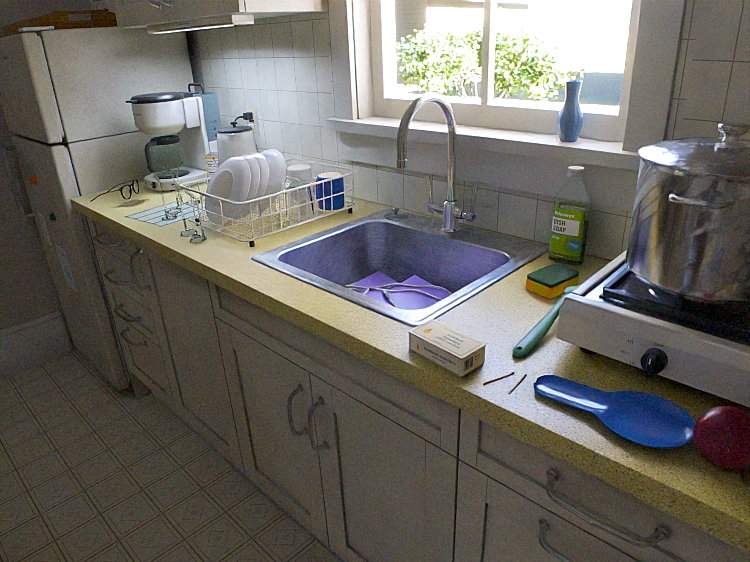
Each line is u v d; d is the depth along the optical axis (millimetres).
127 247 1774
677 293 762
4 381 2456
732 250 700
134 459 1966
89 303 2141
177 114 1855
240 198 1428
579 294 847
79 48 1825
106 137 1976
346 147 1684
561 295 1062
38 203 2222
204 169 2021
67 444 2048
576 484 767
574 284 1084
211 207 1489
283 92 1826
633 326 769
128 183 2082
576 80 1165
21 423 2170
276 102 1871
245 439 1574
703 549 654
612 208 1168
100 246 1960
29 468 1930
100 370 2402
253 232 1358
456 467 934
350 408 1111
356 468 1192
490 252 1299
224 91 2076
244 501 1771
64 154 1886
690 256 731
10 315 2446
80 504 1770
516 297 1062
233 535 1646
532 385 799
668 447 645
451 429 909
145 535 1651
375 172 1645
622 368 827
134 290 1858
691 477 618
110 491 1822
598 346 812
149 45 1994
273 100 1879
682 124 1014
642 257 800
